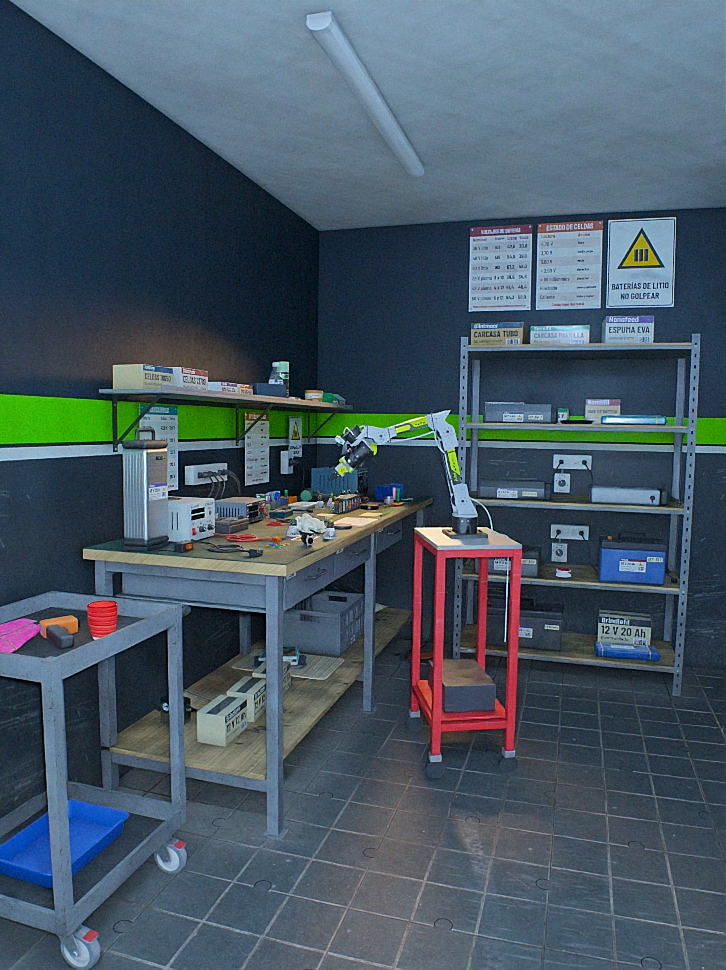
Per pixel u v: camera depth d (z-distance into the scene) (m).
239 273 3.114
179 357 2.674
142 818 1.916
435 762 2.436
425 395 3.926
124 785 2.346
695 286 3.479
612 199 3.360
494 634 3.525
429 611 4.015
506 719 2.466
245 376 3.215
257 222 3.263
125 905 1.739
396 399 3.976
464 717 2.452
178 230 2.624
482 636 2.822
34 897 1.563
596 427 3.242
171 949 1.591
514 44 1.995
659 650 3.465
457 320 3.841
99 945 1.514
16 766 1.924
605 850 2.011
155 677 2.592
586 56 2.047
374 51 2.053
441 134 2.653
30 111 1.874
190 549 2.130
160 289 2.530
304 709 2.555
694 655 3.615
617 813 2.213
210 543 2.194
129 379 2.189
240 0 1.796
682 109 2.370
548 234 3.664
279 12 1.852
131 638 1.660
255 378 3.316
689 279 3.485
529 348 3.302
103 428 2.254
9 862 1.613
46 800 1.970
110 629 1.675
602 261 3.599
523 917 1.724
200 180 2.757
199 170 2.746
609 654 3.345
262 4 1.814
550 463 3.756
